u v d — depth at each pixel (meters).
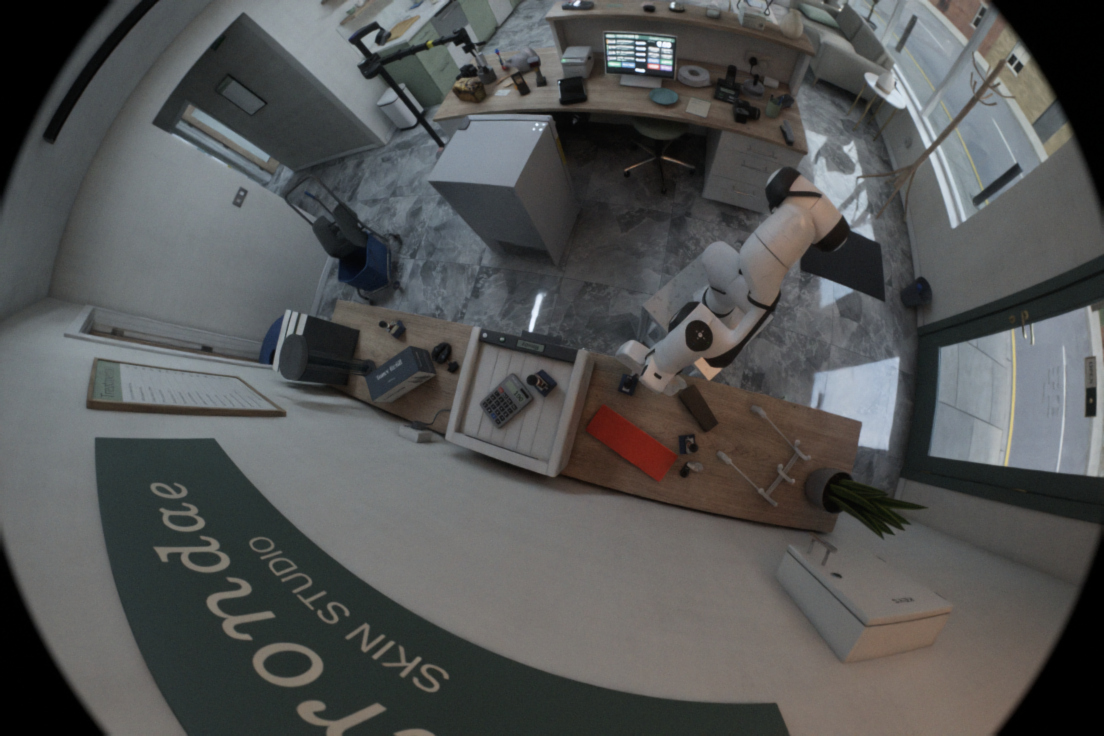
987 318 0.648
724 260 0.786
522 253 1.943
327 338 1.168
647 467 0.978
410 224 2.339
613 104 1.242
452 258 2.194
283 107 1.786
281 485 0.424
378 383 1.142
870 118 1.452
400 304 2.262
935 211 1.010
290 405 0.874
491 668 0.225
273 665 0.122
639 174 1.938
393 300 2.284
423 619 0.268
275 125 2.044
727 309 0.944
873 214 1.476
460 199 1.418
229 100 1.400
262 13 0.666
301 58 1.257
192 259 1.230
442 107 1.507
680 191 1.861
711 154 1.479
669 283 1.190
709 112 1.126
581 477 1.053
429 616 0.290
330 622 0.206
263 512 0.314
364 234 1.924
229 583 0.171
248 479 0.366
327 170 2.837
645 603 0.412
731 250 0.784
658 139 1.464
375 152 2.628
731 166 1.369
